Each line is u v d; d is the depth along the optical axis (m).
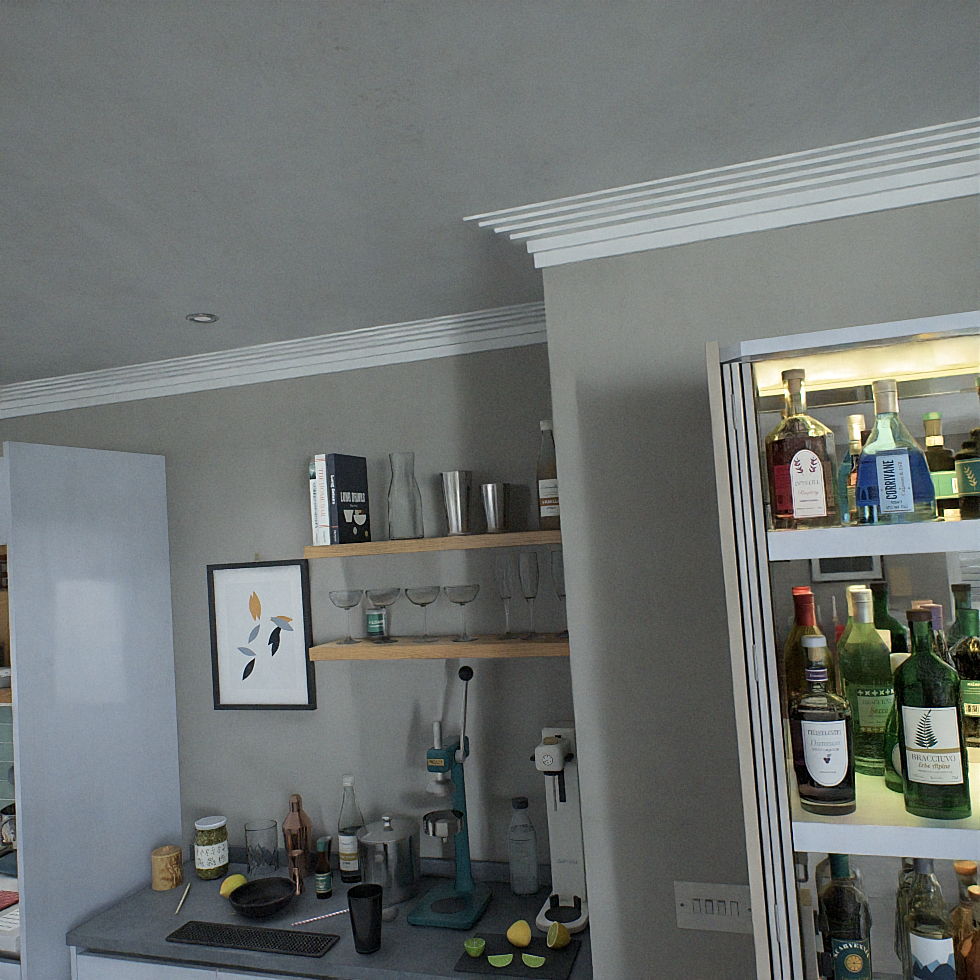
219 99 1.142
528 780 2.353
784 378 1.275
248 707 2.627
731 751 1.552
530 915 2.134
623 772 1.614
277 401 2.654
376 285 2.025
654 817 1.593
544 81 1.152
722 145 1.388
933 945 1.337
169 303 2.057
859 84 1.219
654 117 1.276
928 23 1.075
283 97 1.148
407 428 2.507
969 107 1.313
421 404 2.495
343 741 2.541
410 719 2.473
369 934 1.988
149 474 2.707
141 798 2.559
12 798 2.928
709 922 1.550
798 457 1.233
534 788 2.346
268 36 1.009
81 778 2.352
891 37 1.102
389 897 2.249
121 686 2.520
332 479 2.353
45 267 1.748
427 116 1.227
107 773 2.442
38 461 2.302
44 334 2.261
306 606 2.570
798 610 1.423
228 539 2.695
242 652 2.650
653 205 1.569
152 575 2.683
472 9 0.983
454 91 1.163
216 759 2.683
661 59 1.117
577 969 1.859
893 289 1.490
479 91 1.167
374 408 2.544
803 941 1.226
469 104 1.201
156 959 2.200
